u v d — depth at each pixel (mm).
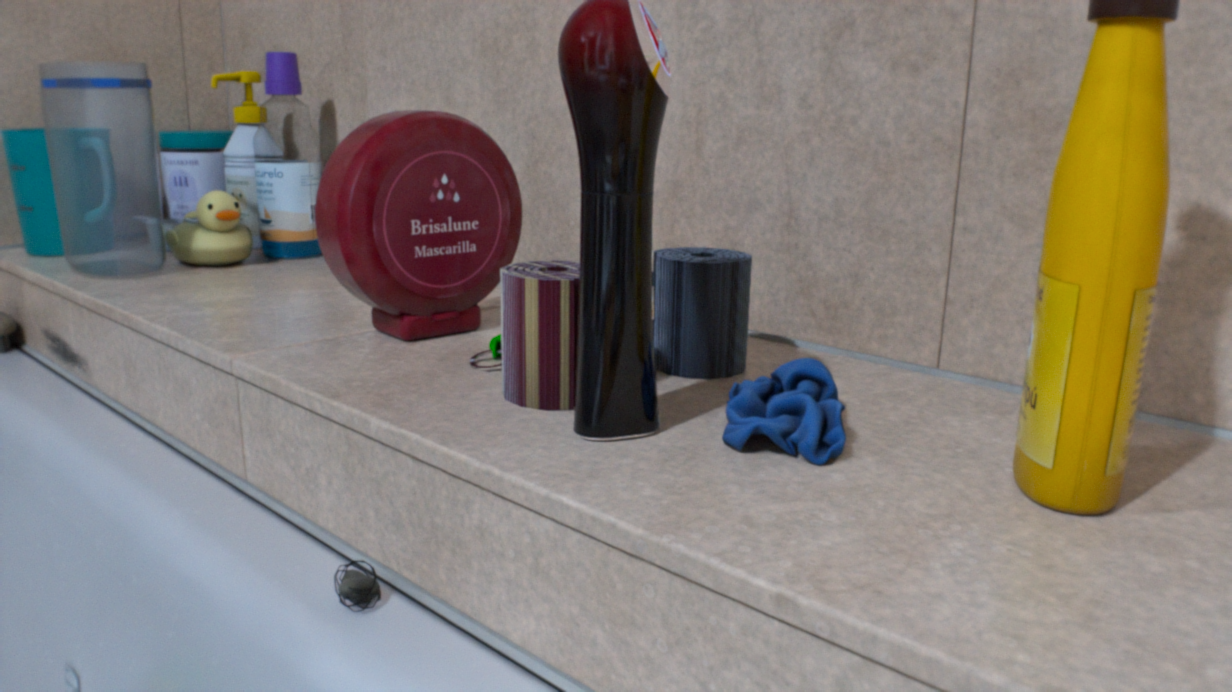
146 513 550
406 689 382
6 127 935
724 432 431
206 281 791
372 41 877
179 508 547
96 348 741
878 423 457
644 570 343
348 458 482
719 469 396
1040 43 473
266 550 498
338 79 929
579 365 425
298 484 528
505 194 616
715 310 517
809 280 595
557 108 723
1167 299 453
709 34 613
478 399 484
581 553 366
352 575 452
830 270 583
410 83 847
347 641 416
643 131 392
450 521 426
